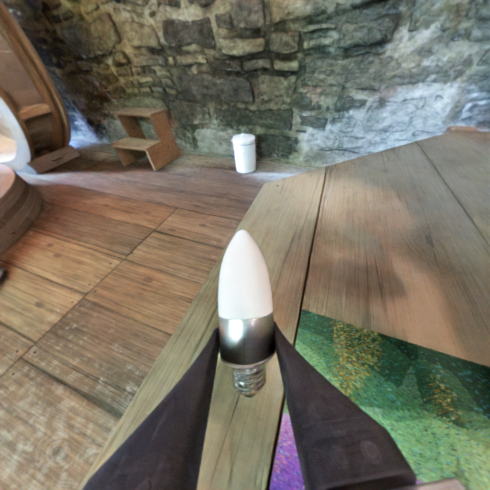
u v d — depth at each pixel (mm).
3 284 937
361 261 243
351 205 329
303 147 1649
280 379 159
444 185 367
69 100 2089
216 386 157
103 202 1433
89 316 811
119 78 1718
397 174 402
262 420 142
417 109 1223
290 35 1157
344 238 273
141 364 682
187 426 73
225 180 1623
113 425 571
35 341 747
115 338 746
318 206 330
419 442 132
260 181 1595
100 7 1372
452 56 1023
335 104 1351
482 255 245
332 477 56
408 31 1004
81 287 913
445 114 1192
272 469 127
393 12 992
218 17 1196
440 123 1240
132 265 999
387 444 63
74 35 1548
